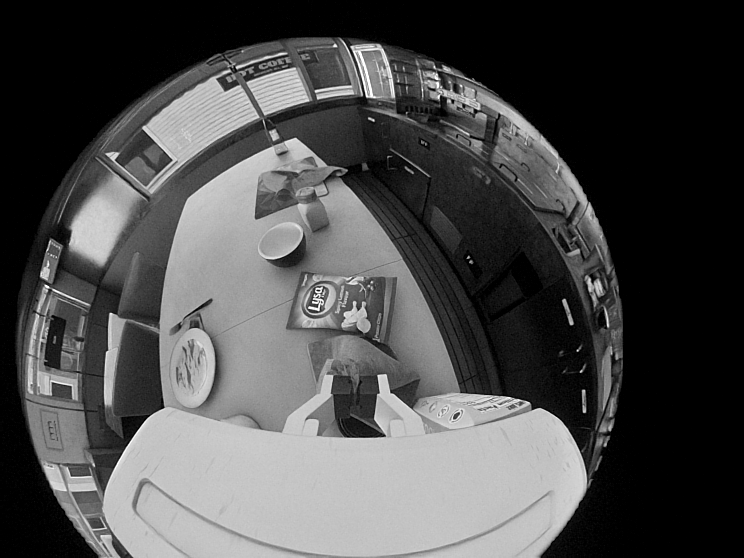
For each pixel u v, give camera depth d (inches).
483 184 17.25
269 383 13.08
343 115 33.97
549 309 14.76
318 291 12.31
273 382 13.02
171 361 15.33
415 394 9.68
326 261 13.91
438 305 45.57
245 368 13.79
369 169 62.24
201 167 40.31
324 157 53.52
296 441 2.24
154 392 25.49
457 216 30.64
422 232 50.59
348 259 13.51
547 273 12.96
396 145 32.17
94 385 45.60
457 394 7.43
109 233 37.24
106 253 43.86
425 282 47.62
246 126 32.20
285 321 13.70
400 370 7.36
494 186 15.06
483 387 37.97
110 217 31.54
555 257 9.68
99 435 38.87
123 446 50.02
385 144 36.00
